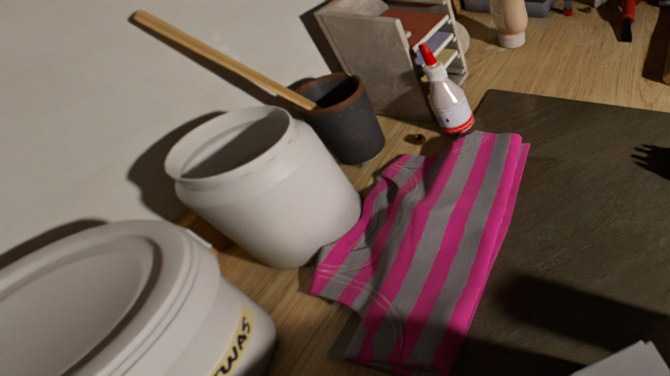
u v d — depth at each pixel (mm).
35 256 229
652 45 672
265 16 397
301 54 446
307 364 296
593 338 306
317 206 336
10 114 242
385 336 293
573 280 343
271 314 325
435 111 464
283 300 333
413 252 344
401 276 331
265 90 409
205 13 342
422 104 490
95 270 227
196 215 345
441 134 496
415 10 525
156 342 204
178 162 294
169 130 328
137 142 307
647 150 468
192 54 337
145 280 222
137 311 209
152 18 298
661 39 689
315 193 331
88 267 228
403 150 474
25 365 189
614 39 689
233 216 290
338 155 435
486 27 726
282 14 416
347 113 399
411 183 417
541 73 605
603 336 307
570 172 441
